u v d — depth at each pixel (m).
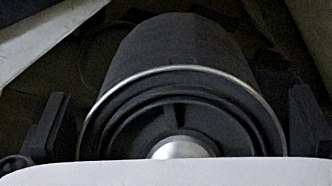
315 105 0.166
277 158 0.124
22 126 0.793
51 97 0.186
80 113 0.799
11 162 0.161
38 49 0.459
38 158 0.162
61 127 0.174
